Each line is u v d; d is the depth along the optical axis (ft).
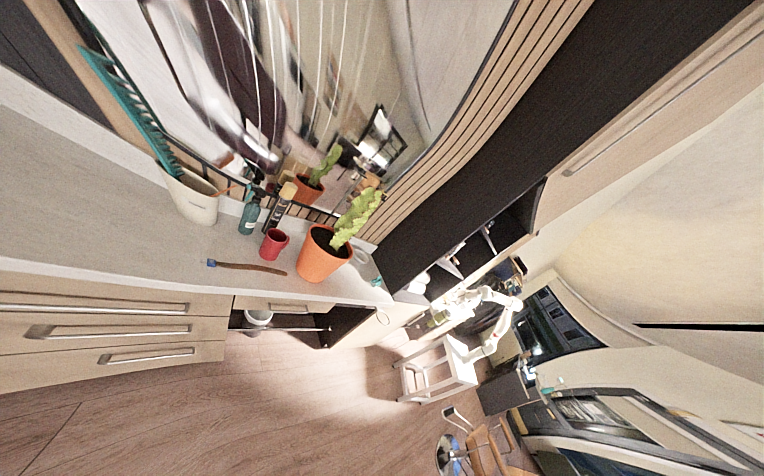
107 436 2.214
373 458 4.367
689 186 5.282
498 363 15.456
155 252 1.314
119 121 1.442
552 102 1.988
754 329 7.033
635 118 1.821
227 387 3.089
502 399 9.424
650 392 10.113
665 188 5.455
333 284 2.727
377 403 5.496
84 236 1.191
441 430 6.704
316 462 3.450
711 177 5.089
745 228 5.437
